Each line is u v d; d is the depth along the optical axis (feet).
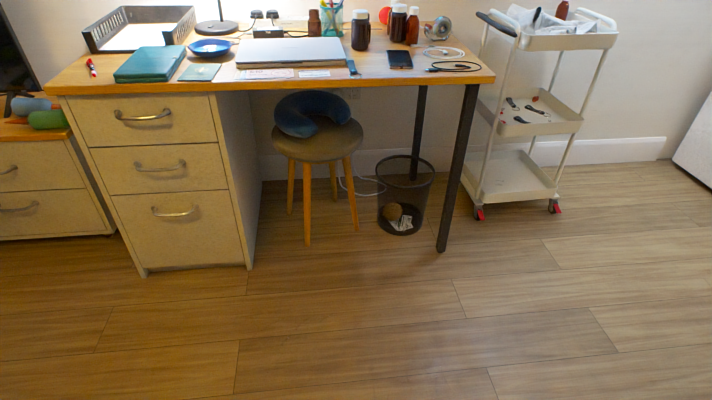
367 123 6.211
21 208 4.704
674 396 3.852
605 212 6.082
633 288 4.908
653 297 4.804
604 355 4.182
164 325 4.357
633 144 7.024
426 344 4.240
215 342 4.207
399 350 4.178
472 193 5.916
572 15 5.190
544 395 3.833
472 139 6.625
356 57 4.058
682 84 6.470
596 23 4.611
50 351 4.088
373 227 5.700
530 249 5.412
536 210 6.085
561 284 4.935
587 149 6.968
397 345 4.224
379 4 5.189
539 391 3.863
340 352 4.146
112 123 3.648
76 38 5.003
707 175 6.477
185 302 4.604
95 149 3.782
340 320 4.455
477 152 6.503
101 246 5.288
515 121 5.414
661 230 5.778
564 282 4.961
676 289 4.910
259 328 4.352
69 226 5.089
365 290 4.797
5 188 4.658
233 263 5.035
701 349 4.261
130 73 3.358
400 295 4.748
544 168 7.029
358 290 4.795
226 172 4.107
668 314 4.611
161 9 4.775
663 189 6.596
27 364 3.972
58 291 4.691
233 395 3.772
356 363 4.053
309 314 4.509
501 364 4.077
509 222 5.849
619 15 5.658
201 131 3.801
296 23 4.860
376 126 6.262
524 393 3.845
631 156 7.185
